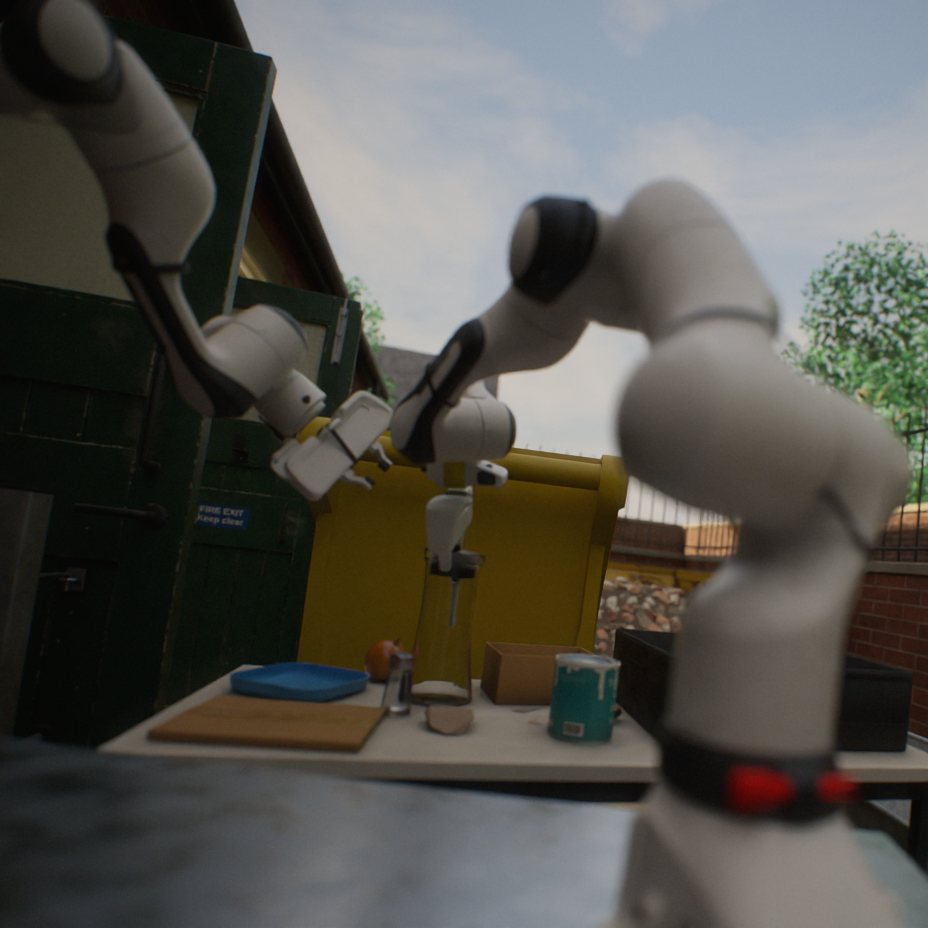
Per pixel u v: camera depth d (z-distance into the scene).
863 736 1.051
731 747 0.372
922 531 6.266
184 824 0.473
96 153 0.626
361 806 0.547
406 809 0.552
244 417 2.563
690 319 0.420
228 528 2.513
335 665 1.595
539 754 0.847
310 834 0.484
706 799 0.361
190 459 1.249
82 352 1.204
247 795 0.539
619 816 0.594
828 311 11.767
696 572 5.114
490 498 1.664
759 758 0.362
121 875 0.395
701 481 0.351
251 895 0.393
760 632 0.373
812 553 0.413
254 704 0.866
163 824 0.469
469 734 0.900
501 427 0.924
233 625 2.514
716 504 0.371
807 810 0.352
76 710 1.183
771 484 0.368
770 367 0.367
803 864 0.333
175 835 0.455
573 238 0.558
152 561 1.223
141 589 1.215
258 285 2.580
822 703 0.382
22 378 1.178
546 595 1.671
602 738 0.933
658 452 0.346
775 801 0.351
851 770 0.949
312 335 2.660
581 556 1.687
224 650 2.500
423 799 0.579
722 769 0.363
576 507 1.692
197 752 0.699
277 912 0.379
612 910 0.429
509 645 1.239
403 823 0.524
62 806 0.474
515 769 0.799
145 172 0.648
